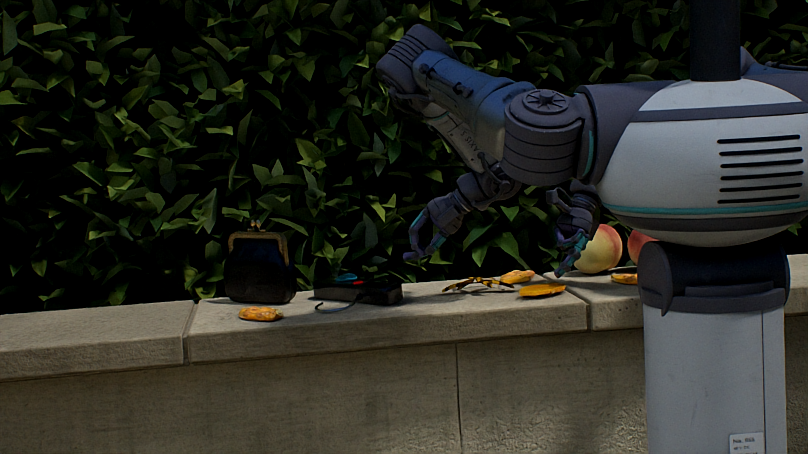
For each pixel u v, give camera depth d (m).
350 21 1.792
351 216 1.975
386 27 1.795
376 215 1.981
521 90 1.163
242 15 1.910
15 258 1.812
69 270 1.793
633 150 1.086
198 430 1.413
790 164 1.044
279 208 1.799
